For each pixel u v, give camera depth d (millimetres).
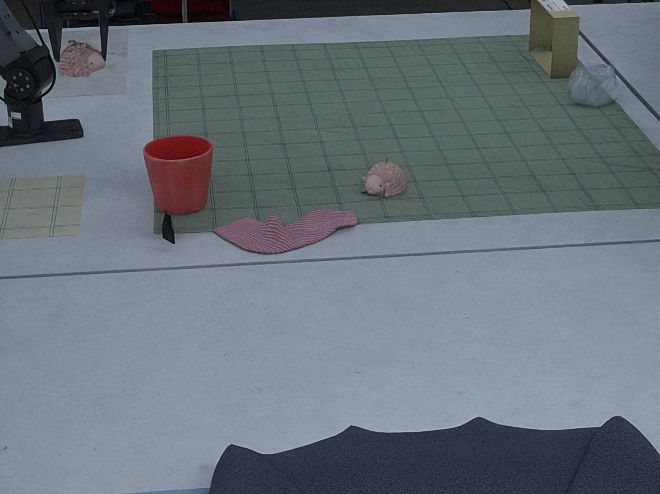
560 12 2725
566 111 2580
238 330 1850
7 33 2399
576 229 2123
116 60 2868
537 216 2166
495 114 2569
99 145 2450
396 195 2240
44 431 1636
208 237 2108
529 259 2032
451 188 2265
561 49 2722
